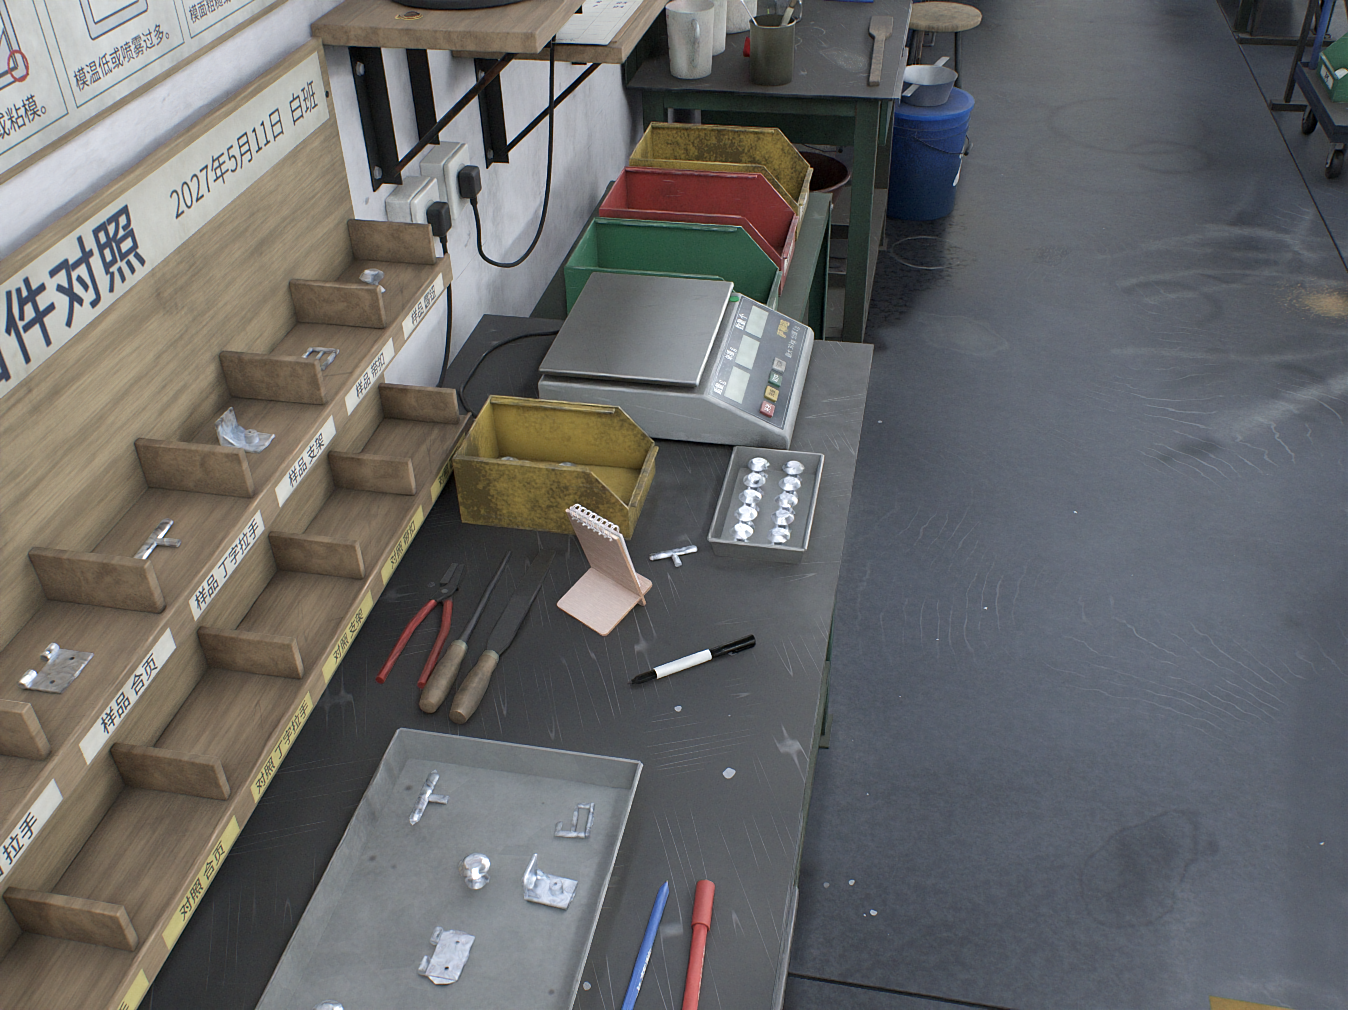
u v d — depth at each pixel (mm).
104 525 1120
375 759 1303
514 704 1361
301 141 1398
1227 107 4975
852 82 2868
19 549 1014
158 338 1172
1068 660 2530
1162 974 1971
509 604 1476
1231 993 1942
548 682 1386
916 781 2291
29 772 902
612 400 1718
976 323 3637
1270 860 2136
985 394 3332
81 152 1086
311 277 1453
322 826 1235
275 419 1268
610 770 1256
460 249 1993
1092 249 4002
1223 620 2613
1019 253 3991
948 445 3146
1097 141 4723
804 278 2361
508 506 1588
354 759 1303
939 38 5760
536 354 1959
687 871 1183
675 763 1289
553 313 2274
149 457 1156
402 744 1291
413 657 1423
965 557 2796
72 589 1039
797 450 1733
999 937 2030
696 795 1255
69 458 1064
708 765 1286
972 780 2290
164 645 1022
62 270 1031
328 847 1215
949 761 2327
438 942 1121
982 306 3718
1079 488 2990
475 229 2050
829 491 1656
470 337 2007
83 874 1110
